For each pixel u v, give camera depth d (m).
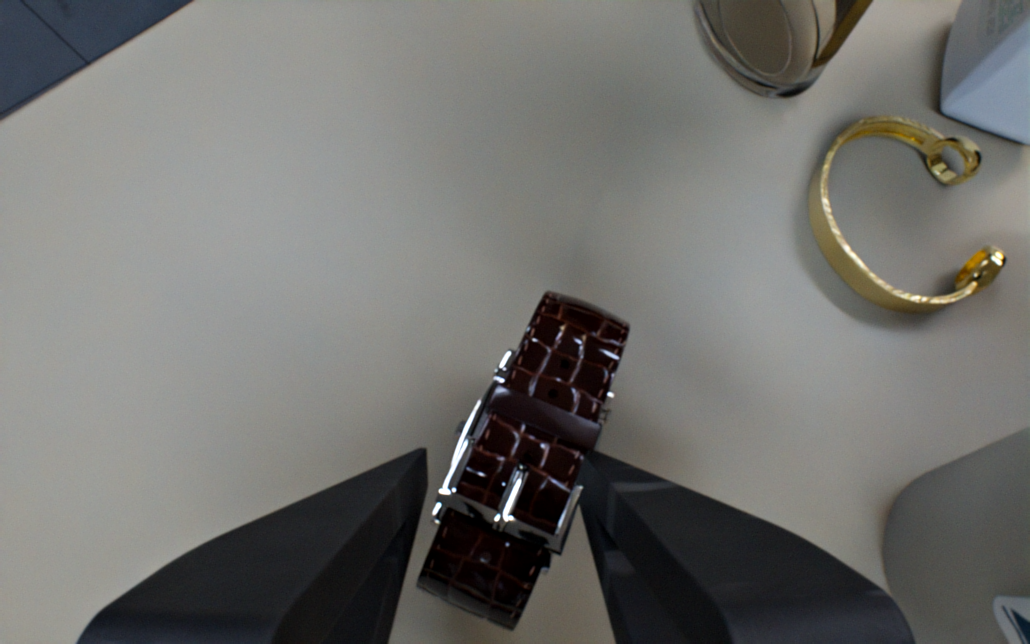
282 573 0.077
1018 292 0.201
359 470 0.165
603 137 0.212
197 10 0.220
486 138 0.209
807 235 0.204
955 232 0.208
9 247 0.181
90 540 0.154
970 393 0.187
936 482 0.156
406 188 0.199
